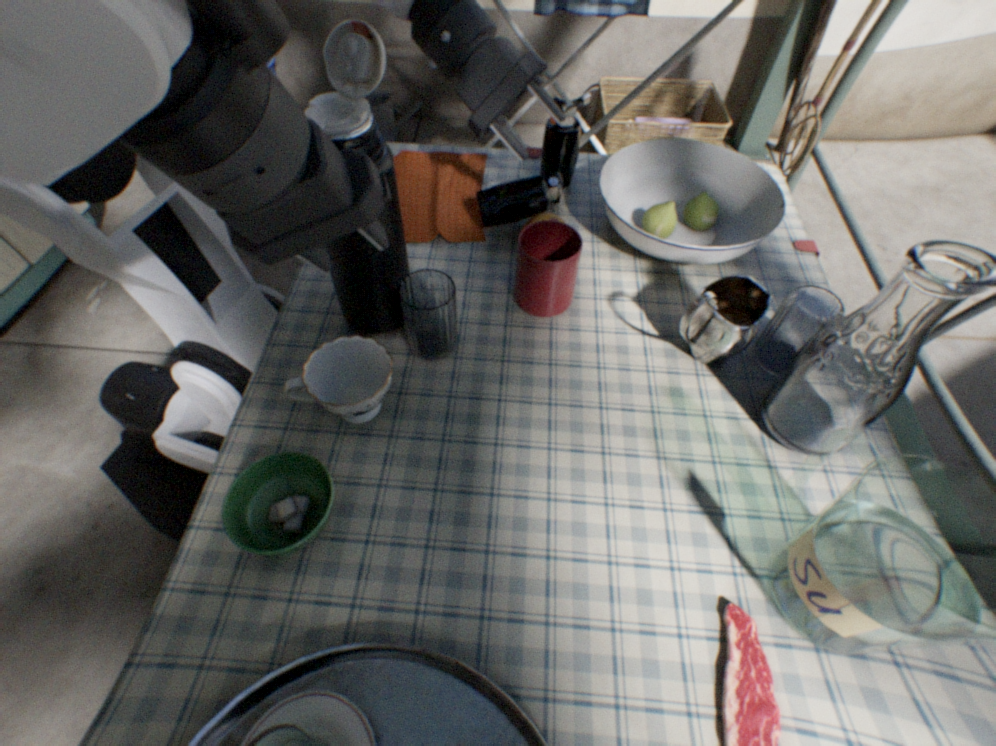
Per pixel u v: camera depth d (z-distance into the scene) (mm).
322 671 471
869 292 1813
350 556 533
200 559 530
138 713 458
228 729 445
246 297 786
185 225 734
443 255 798
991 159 2244
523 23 2109
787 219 856
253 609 503
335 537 544
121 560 1262
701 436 619
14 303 1656
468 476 585
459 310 732
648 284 765
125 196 2082
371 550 537
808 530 458
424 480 582
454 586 517
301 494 563
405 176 911
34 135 241
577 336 706
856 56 1594
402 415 631
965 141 2329
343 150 403
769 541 547
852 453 608
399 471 588
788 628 499
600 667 478
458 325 716
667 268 785
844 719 461
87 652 1155
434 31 653
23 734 1092
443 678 469
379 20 2141
